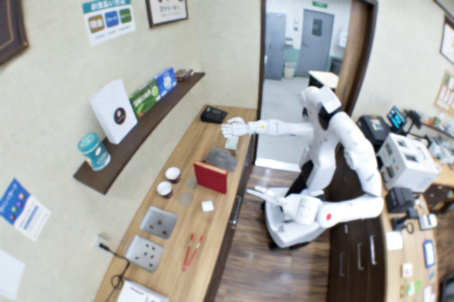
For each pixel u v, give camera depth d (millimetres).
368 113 1336
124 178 840
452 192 905
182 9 995
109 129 583
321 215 510
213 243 816
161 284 648
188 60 1310
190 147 1347
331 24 3221
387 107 1203
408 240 557
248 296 1168
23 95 266
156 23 790
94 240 603
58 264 381
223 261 1137
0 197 189
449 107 733
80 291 448
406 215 574
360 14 872
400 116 958
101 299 525
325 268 1251
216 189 1030
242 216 1778
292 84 4151
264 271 1333
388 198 770
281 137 2663
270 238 1573
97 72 559
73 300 383
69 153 497
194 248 797
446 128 822
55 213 423
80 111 523
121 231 820
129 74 749
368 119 1238
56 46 333
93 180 500
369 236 812
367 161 526
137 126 714
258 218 1747
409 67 845
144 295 511
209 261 746
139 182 974
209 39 1342
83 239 550
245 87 1589
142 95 747
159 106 828
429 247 434
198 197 1025
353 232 1037
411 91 968
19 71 224
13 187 249
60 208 450
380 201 530
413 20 539
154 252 771
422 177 656
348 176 1371
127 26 627
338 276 987
